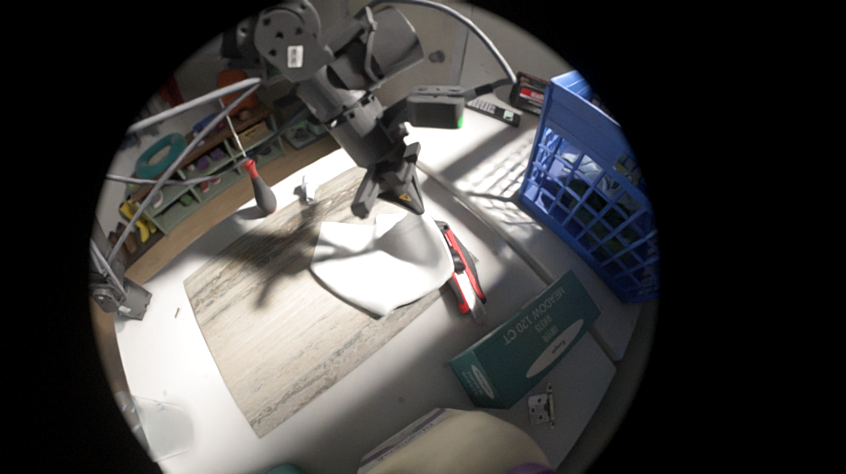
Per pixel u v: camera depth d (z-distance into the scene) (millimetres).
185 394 303
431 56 902
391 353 337
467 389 301
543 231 422
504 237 434
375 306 343
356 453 281
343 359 331
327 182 465
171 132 1389
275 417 296
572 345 240
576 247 390
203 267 392
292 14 110
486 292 372
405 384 319
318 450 281
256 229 422
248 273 386
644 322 429
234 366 323
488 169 489
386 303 339
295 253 400
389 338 343
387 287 352
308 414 302
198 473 253
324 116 203
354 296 353
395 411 304
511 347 244
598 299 362
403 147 237
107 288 256
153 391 300
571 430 274
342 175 473
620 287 341
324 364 328
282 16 109
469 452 136
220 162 1601
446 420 213
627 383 353
